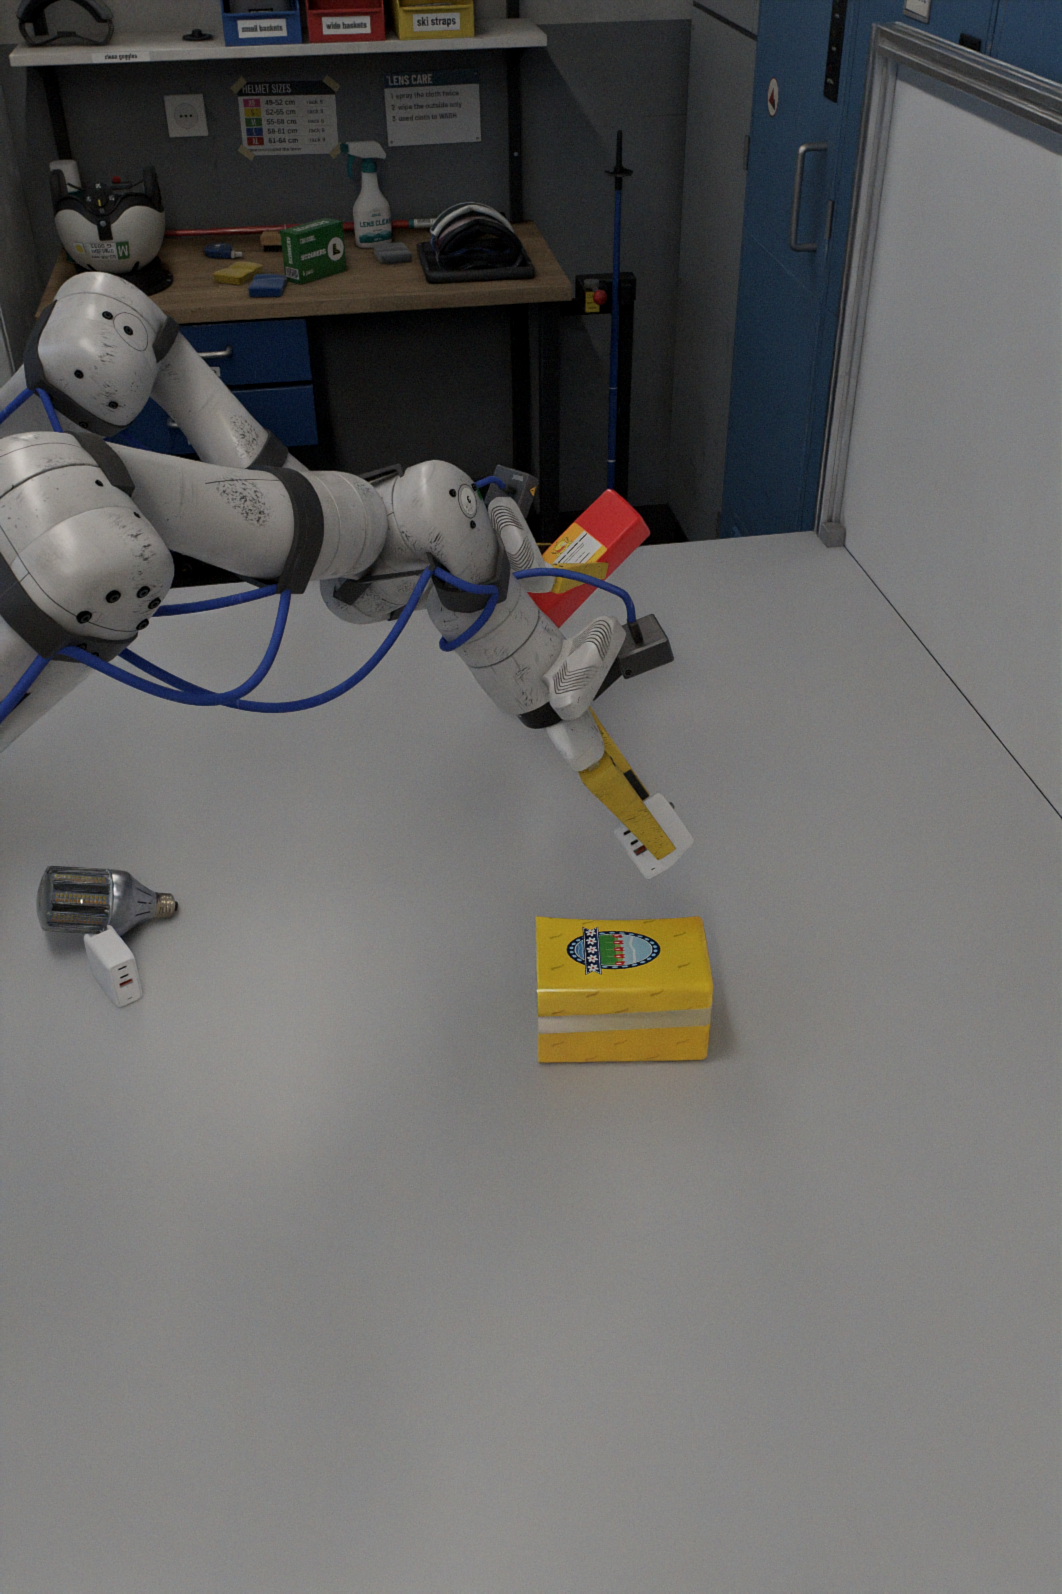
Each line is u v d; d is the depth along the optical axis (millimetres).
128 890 1399
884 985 1361
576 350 3549
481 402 3591
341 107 3149
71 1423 1012
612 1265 1113
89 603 722
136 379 1095
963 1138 1210
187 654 1879
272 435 1216
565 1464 984
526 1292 1094
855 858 1517
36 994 1365
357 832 1564
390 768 1662
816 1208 1154
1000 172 1545
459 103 3175
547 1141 1213
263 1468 984
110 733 1729
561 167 3292
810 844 1537
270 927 1439
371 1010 1342
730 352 3083
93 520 718
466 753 1685
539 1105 1245
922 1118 1228
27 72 3019
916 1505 958
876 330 1912
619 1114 1236
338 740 1711
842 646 1875
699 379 3354
